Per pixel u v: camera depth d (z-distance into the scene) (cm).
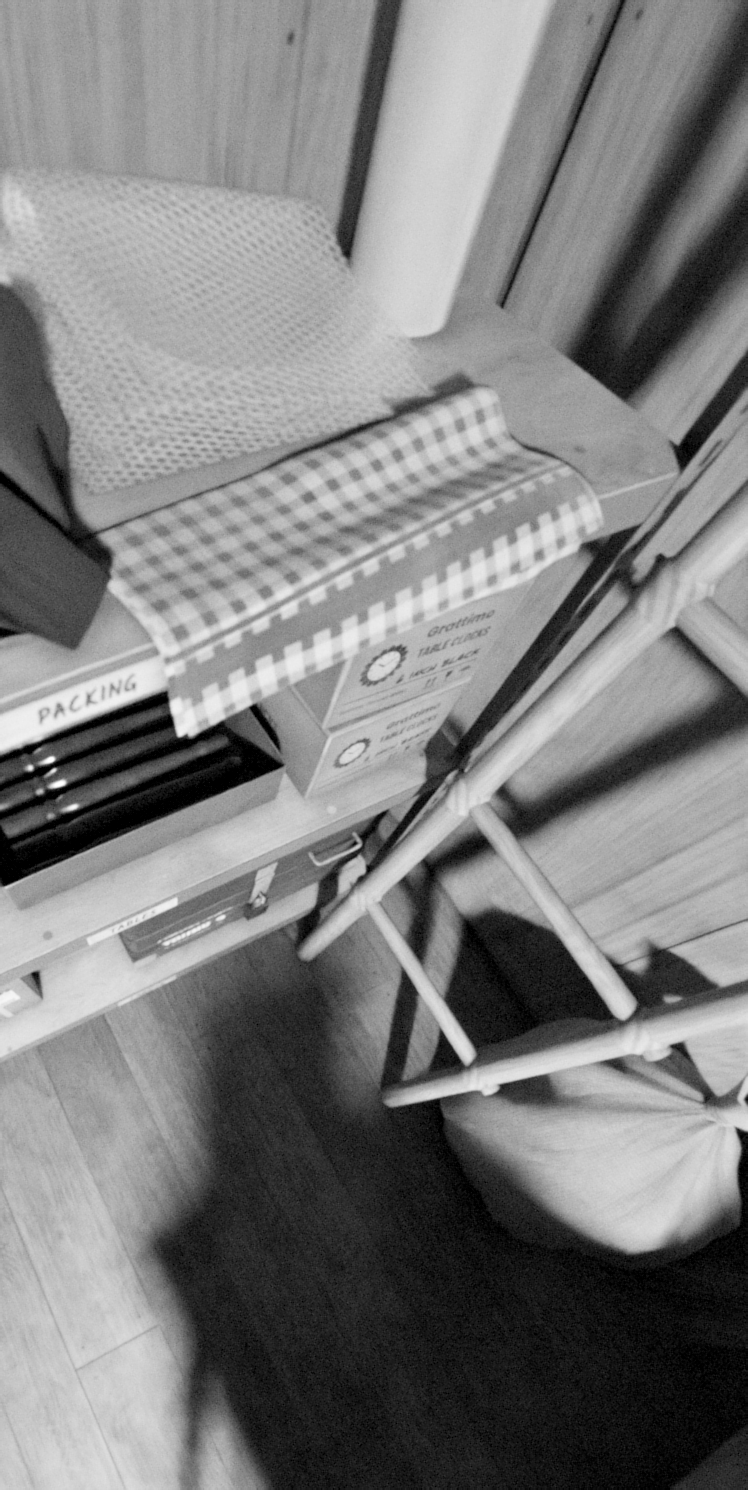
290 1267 106.6
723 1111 68.6
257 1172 112.3
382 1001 124.2
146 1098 116.6
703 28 41.3
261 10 37.2
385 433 39.9
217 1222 109.1
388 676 60.7
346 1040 121.3
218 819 76.7
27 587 33.6
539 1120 84.2
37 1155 112.5
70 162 40.2
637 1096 76.6
